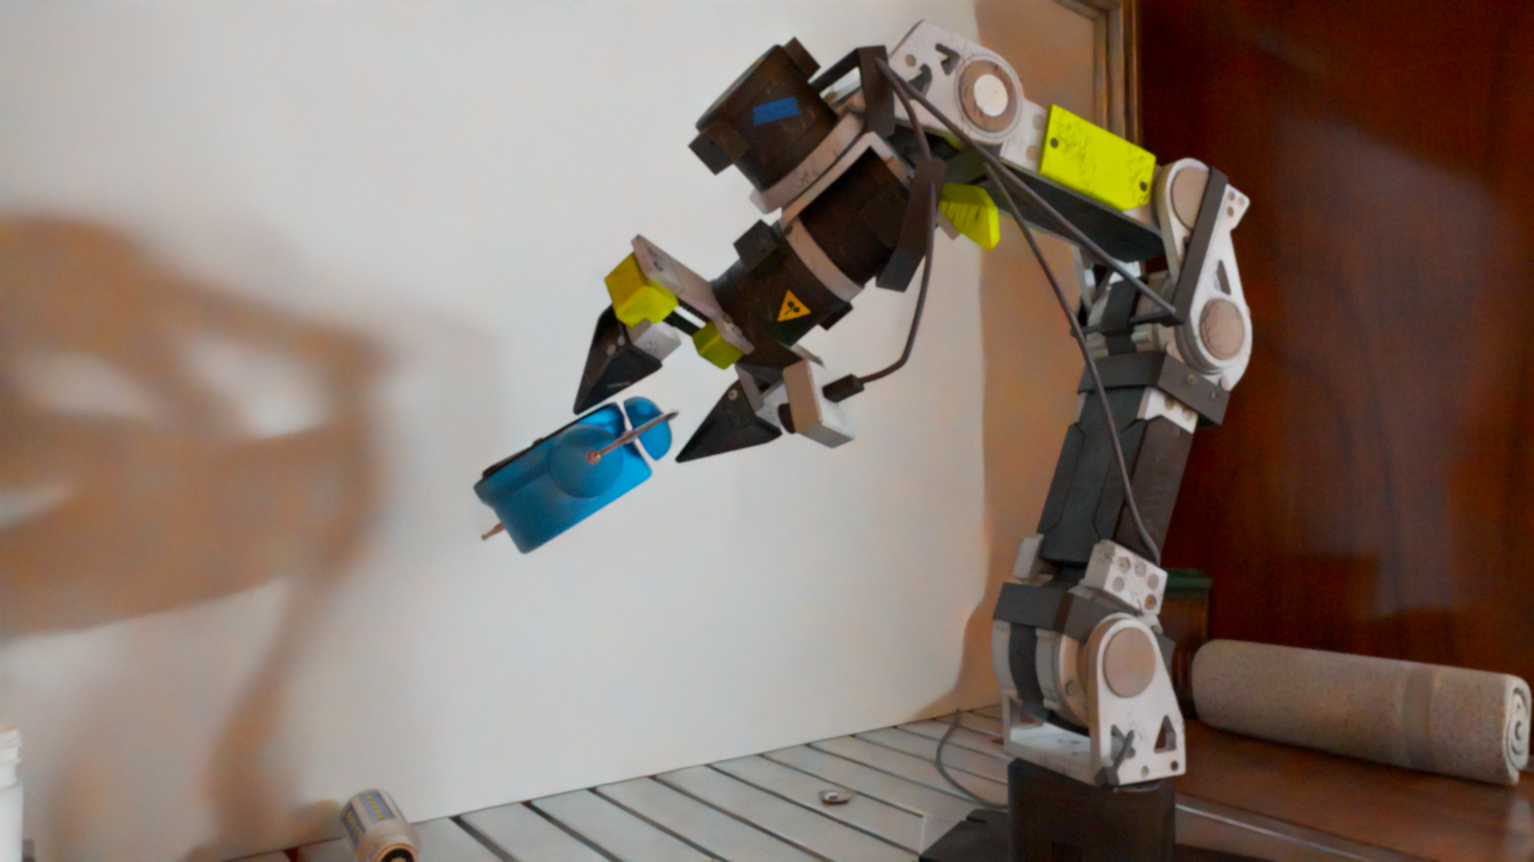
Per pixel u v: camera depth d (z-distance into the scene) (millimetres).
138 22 632
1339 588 1099
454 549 739
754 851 663
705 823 715
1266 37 1184
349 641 692
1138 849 523
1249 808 744
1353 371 1095
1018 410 1124
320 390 688
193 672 636
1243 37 1206
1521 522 969
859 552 975
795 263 505
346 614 692
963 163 522
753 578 898
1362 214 1093
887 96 480
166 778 625
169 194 638
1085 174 547
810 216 505
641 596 830
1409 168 1057
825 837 688
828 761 870
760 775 829
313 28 694
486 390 758
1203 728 977
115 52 624
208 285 649
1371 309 1082
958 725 1001
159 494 629
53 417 598
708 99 890
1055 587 566
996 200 583
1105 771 516
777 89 474
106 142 619
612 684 811
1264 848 669
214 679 642
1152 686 543
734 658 883
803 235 503
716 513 877
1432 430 1032
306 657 676
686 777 823
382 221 717
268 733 660
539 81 794
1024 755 578
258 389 665
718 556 877
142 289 627
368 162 713
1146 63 1309
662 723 837
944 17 1078
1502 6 995
